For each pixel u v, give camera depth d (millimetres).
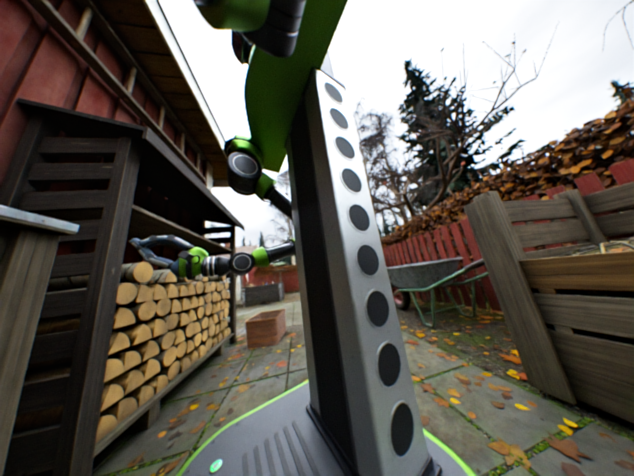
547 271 563
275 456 289
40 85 694
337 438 283
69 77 798
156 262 368
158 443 599
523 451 429
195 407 767
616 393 450
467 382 696
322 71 386
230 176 506
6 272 299
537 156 1436
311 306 378
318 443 303
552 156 1367
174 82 1380
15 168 594
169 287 898
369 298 265
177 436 620
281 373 965
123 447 599
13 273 306
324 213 323
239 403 760
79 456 452
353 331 245
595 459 388
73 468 437
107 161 952
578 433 448
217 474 272
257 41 216
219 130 1863
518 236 725
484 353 884
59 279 639
